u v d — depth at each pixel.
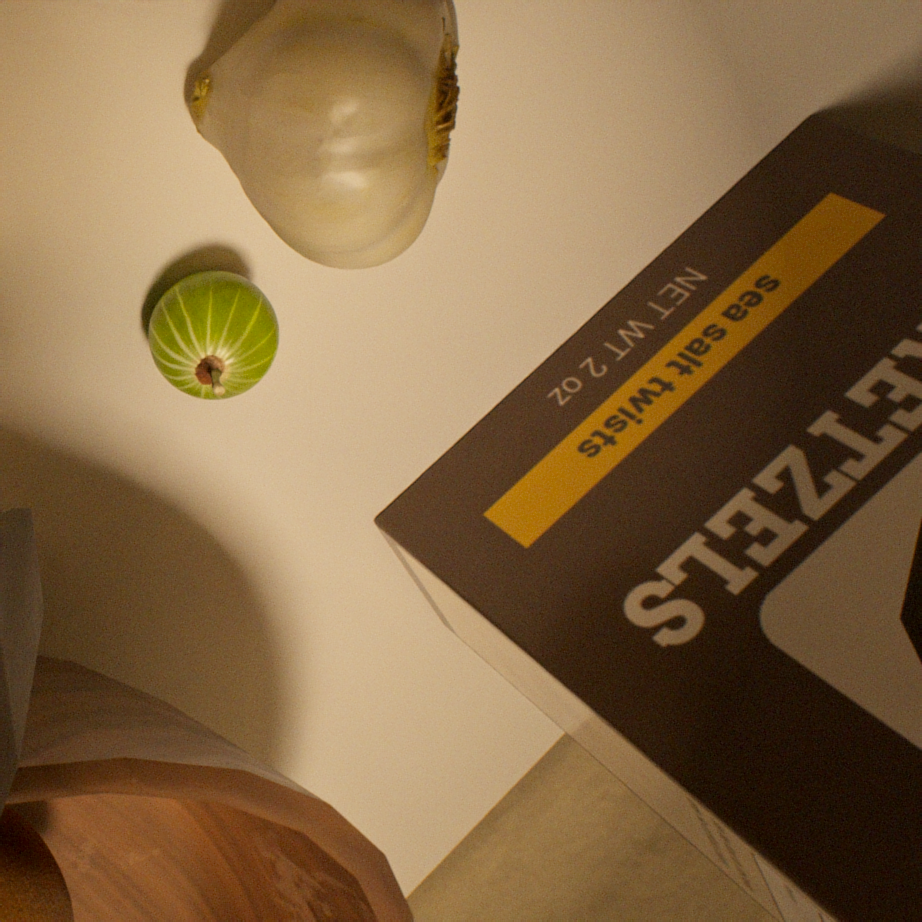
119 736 0.188
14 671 0.100
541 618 0.263
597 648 0.254
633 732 0.242
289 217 0.198
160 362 0.229
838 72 0.294
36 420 0.238
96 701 0.202
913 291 0.262
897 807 0.215
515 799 0.390
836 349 0.263
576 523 0.270
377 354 0.270
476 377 0.288
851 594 0.236
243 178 0.203
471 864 0.389
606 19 0.254
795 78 0.288
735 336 0.275
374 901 0.228
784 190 0.289
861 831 0.215
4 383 0.231
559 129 0.263
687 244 0.294
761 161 0.296
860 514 0.243
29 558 0.107
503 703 0.360
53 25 0.202
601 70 0.260
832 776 0.222
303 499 0.282
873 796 0.217
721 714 0.236
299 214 0.196
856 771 0.221
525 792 0.389
